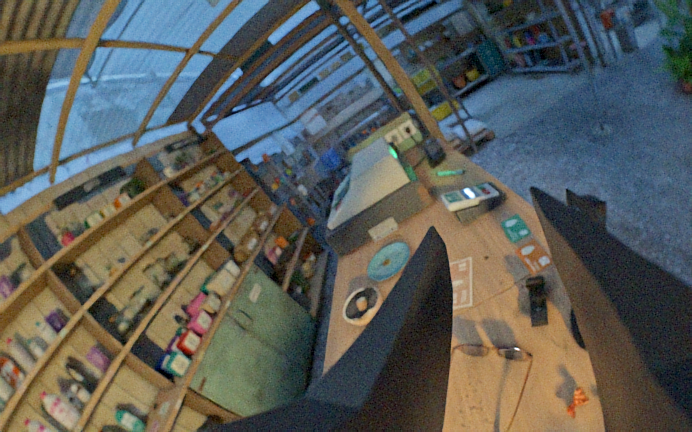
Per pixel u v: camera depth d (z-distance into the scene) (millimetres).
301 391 1499
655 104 1057
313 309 2276
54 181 955
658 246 661
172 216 1752
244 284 1682
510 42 3587
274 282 1972
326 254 3061
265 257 2678
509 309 383
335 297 775
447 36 4714
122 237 1346
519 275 420
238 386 1155
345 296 748
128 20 1225
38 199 813
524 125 2505
